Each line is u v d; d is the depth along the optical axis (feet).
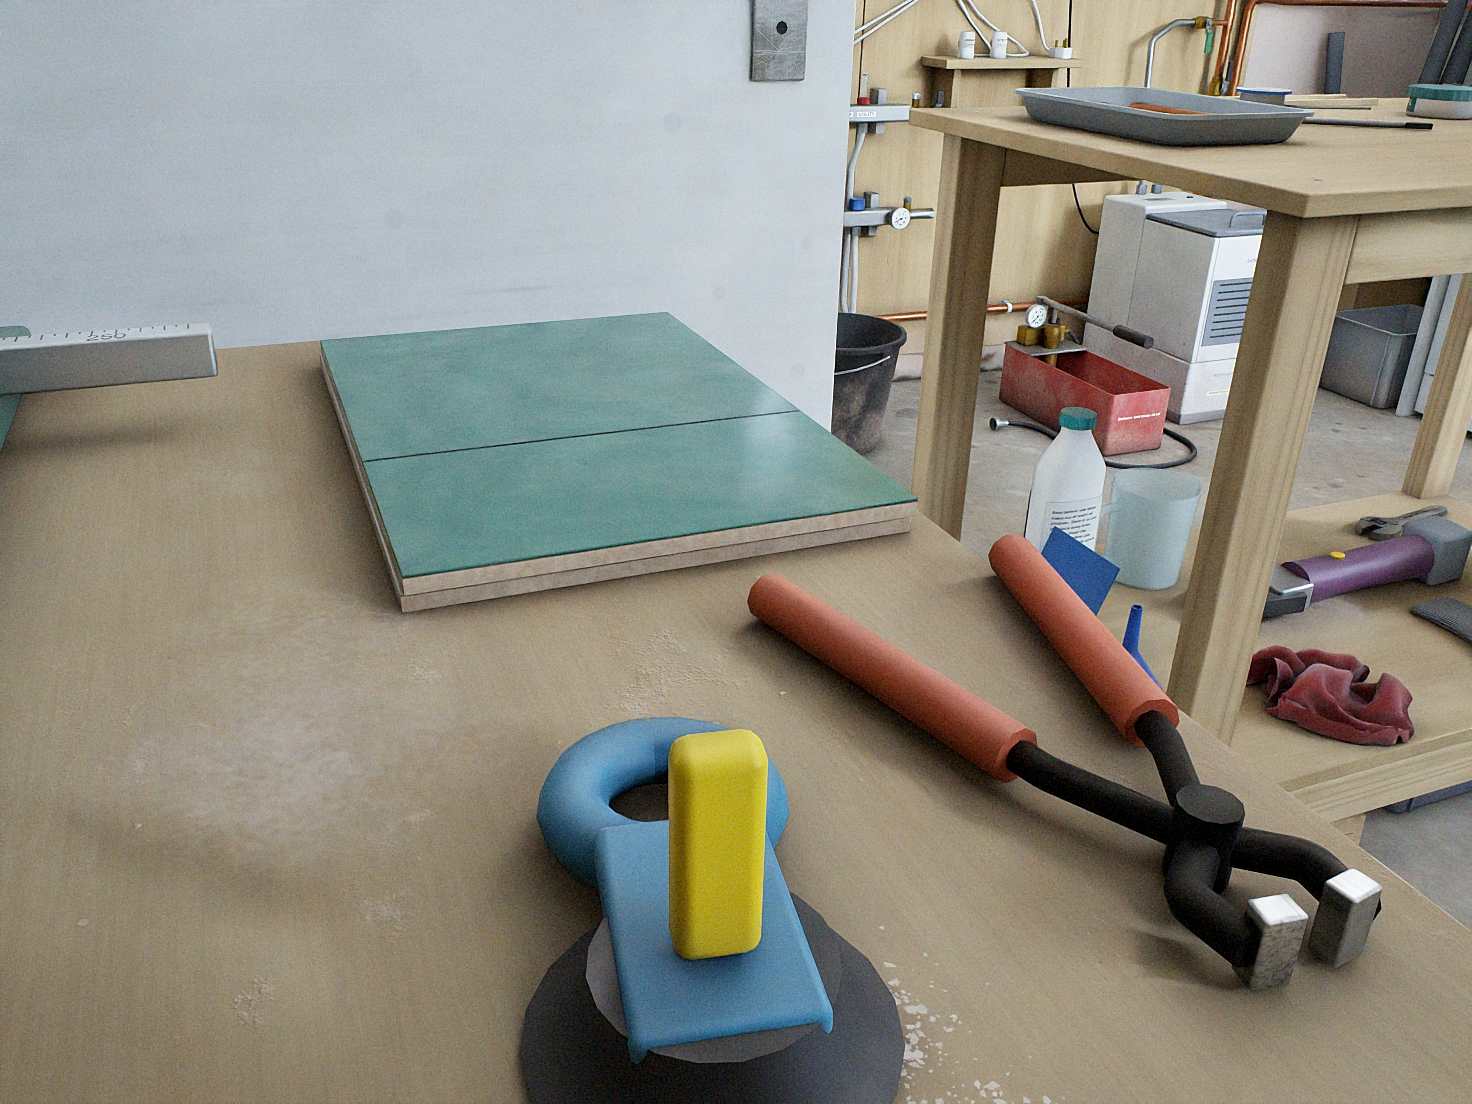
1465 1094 0.804
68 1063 0.802
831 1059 0.764
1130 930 0.935
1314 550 5.758
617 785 1.022
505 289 2.781
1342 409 10.321
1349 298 10.983
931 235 10.202
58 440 1.822
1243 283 9.481
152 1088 0.786
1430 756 4.385
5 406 1.774
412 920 0.928
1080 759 1.138
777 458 1.676
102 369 1.773
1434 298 9.739
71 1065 0.801
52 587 1.401
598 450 1.689
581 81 2.661
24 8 2.202
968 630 1.356
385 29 2.459
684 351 2.131
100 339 1.759
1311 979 0.894
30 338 1.753
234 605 1.372
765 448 1.710
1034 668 1.285
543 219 2.751
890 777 1.106
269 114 2.436
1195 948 0.920
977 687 1.249
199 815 1.036
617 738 1.038
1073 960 0.906
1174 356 9.812
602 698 1.215
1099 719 1.200
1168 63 10.385
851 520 1.536
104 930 0.912
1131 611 4.333
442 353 2.089
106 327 2.472
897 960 0.902
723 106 2.816
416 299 2.707
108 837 1.008
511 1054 0.817
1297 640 4.969
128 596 1.386
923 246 10.217
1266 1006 0.869
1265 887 0.983
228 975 0.874
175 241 2.460
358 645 1.298
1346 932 0.880
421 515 1.478
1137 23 10.110
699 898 0.750
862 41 9.277
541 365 2.039
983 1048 0.830
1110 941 0.924
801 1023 0.753
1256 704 4.524
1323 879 0.922
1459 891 4.868
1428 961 0.913
